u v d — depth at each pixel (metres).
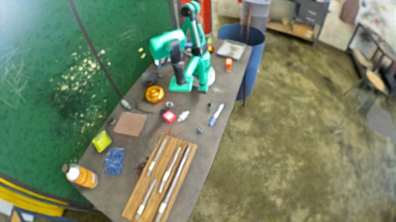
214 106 0.789
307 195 1.134
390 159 1.072
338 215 0.940
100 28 0.708
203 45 0.712
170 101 0.824
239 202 1.188
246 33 1.494
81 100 0.746
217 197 1.229
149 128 0.736
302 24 2.397
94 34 0.688
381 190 0.903
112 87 0.955
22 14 0.273
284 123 1.596
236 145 1.498
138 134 0.710
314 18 1.990
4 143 0.318
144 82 0.899
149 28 1.098
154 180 0.573
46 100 0.532
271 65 2.158
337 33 2.327
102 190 0.562
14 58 0.316
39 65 0.450
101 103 0.900
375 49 1.940
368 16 1.587
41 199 0.507
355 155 1.254
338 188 1.099
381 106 1.587
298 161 1.338
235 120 1.661
